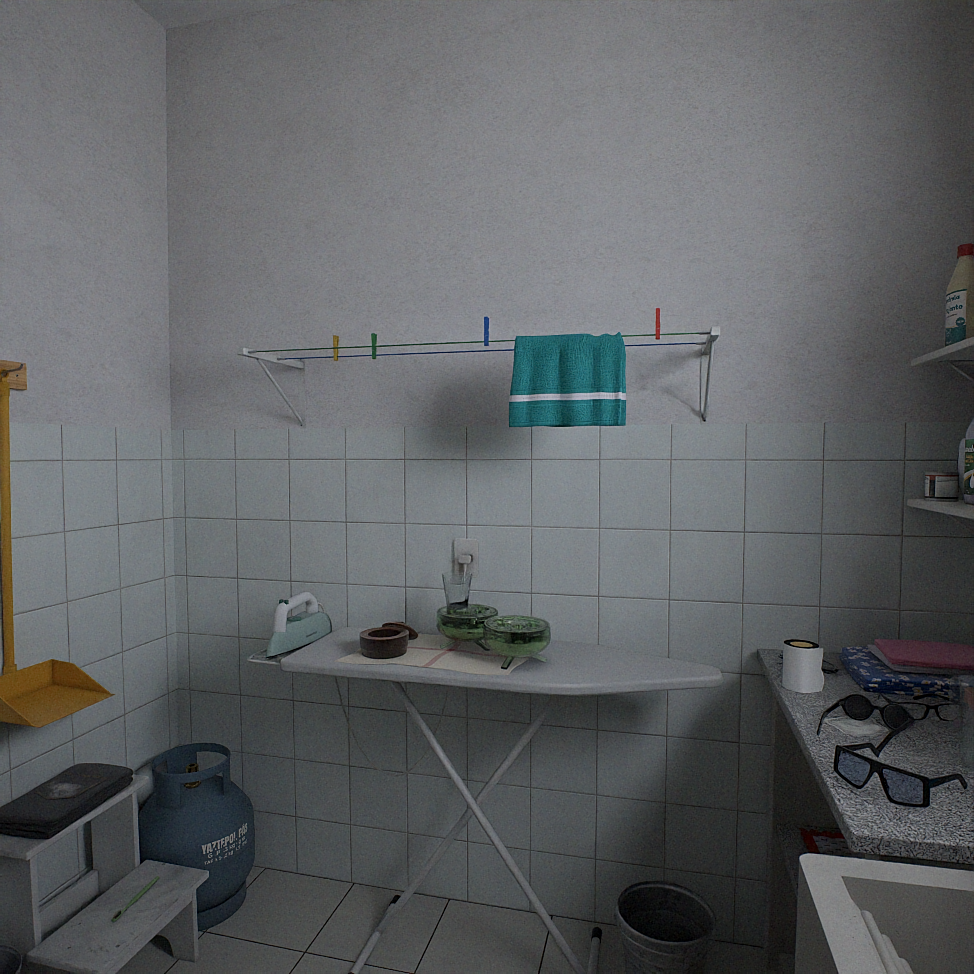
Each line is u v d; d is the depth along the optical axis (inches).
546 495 79.38
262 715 89.98
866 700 53.02
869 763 41.76
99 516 79.47
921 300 69.06
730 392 74.00
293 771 89.27
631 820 78.82
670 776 77.50
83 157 76.29
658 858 78.27
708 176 73.43
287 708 89.01
